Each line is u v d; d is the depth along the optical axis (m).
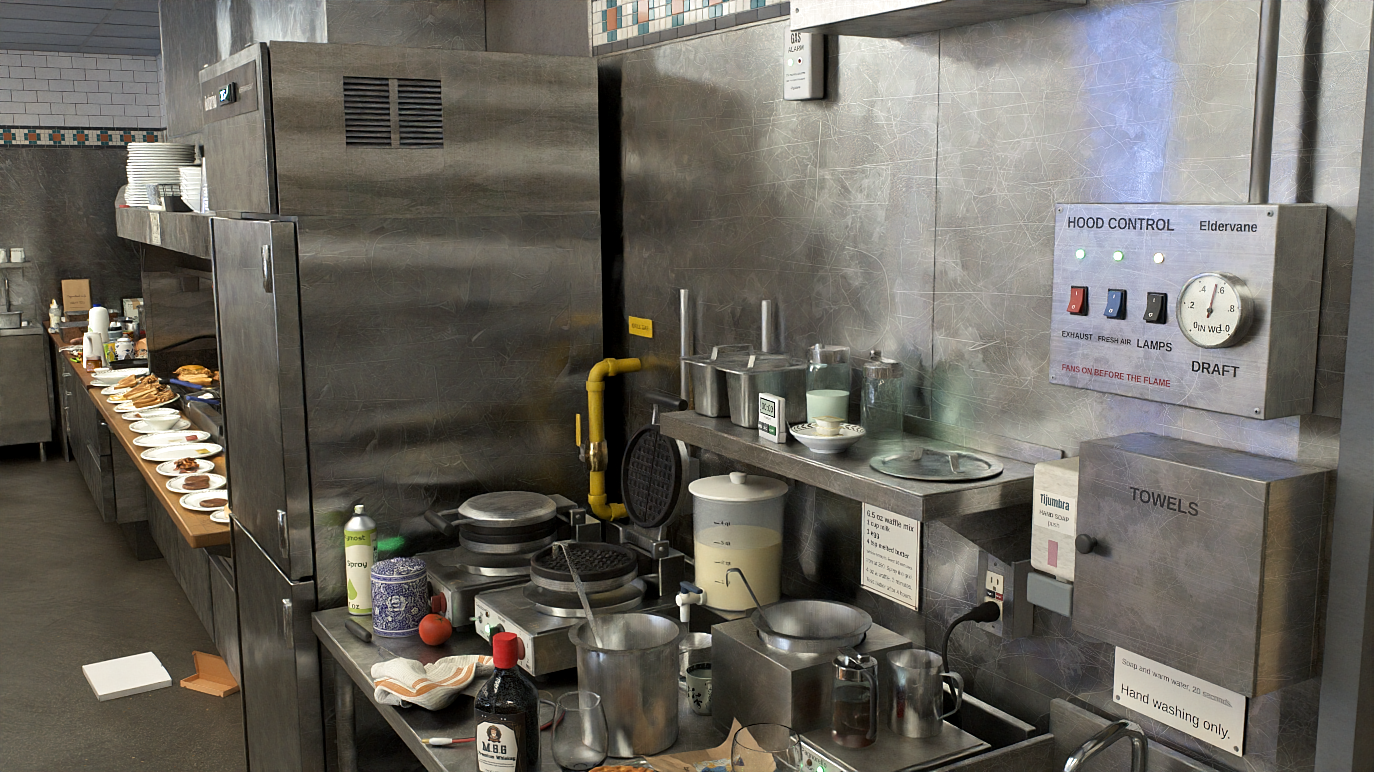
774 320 2.346
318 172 2.534
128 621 5.112
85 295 8.320
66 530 6.498
